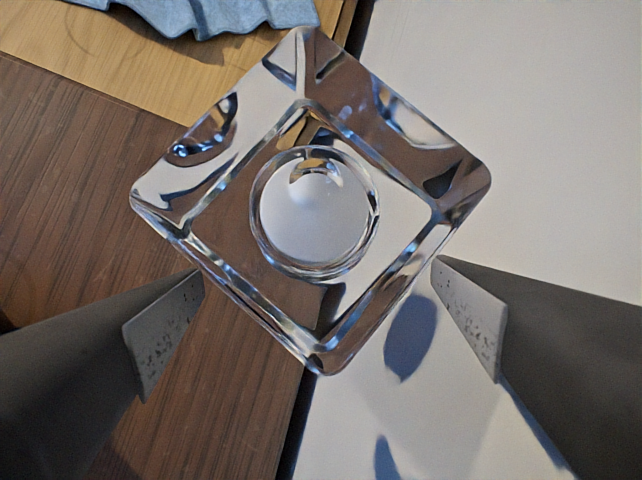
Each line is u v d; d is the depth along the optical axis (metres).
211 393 0.227
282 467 0.274
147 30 0.347
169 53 0.352
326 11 0.429
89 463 0.055
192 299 0.097
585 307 0.060
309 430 0.250
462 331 0.085
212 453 0.224
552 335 0.055
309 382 0.279
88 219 0.212
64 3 0.322
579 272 0.108
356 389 0.208
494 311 0.068
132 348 0.066
